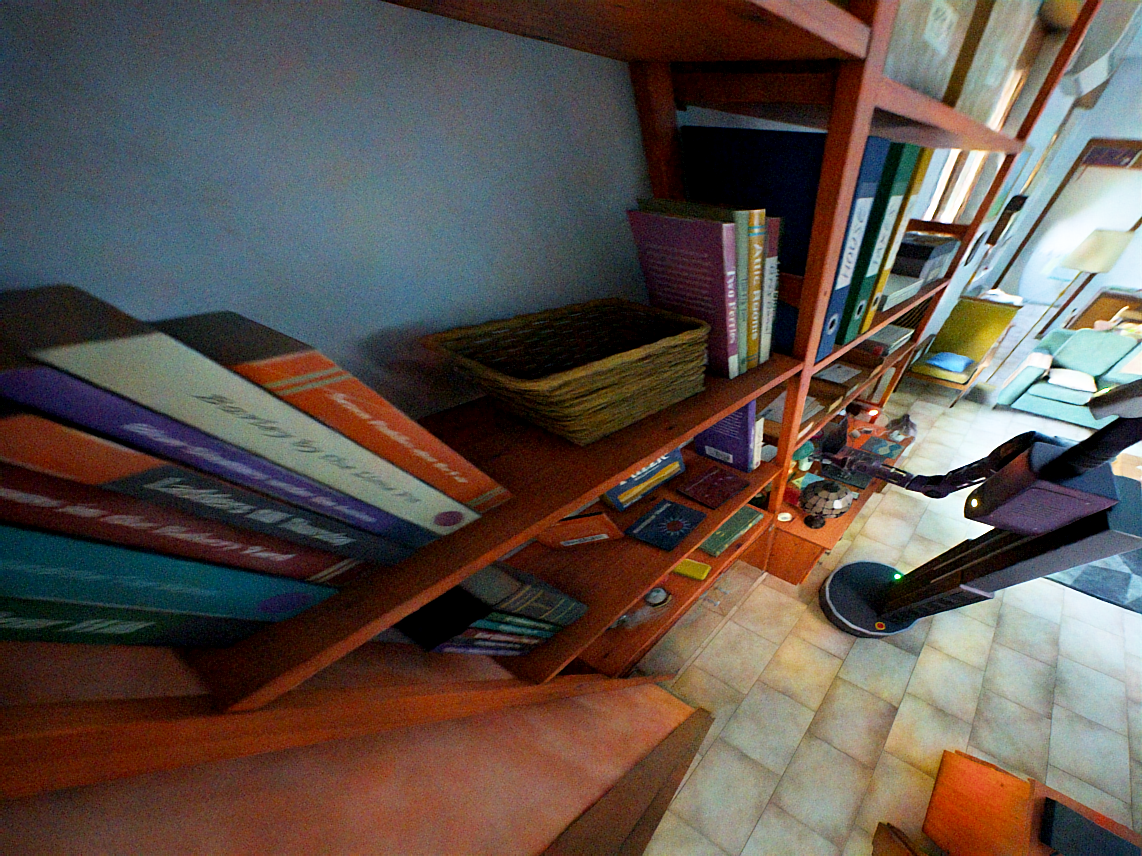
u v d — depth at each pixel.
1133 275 4.007
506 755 0.436
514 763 0.429
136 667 0.283
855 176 0.368
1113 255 2.427
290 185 0.256
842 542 2.117
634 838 0.414
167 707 0.179
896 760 1.356
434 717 0.340
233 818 0.221
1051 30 1.429
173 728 0.176
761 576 1.914
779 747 1.365
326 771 0.285
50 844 0.170
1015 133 1.711
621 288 0.516
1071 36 0.722
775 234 0.394
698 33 0.250
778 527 1.308
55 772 0.151
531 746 0.486
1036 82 1.567
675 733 0.876
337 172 0.268
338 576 0.240
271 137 0.240
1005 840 0.932
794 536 1.309
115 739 0.161
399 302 0.338
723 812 1.222
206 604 0.192
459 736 0.422
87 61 0.188
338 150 0.263
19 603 0.147
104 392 0.134
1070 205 5.121
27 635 0.153
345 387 0.187
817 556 1.372
